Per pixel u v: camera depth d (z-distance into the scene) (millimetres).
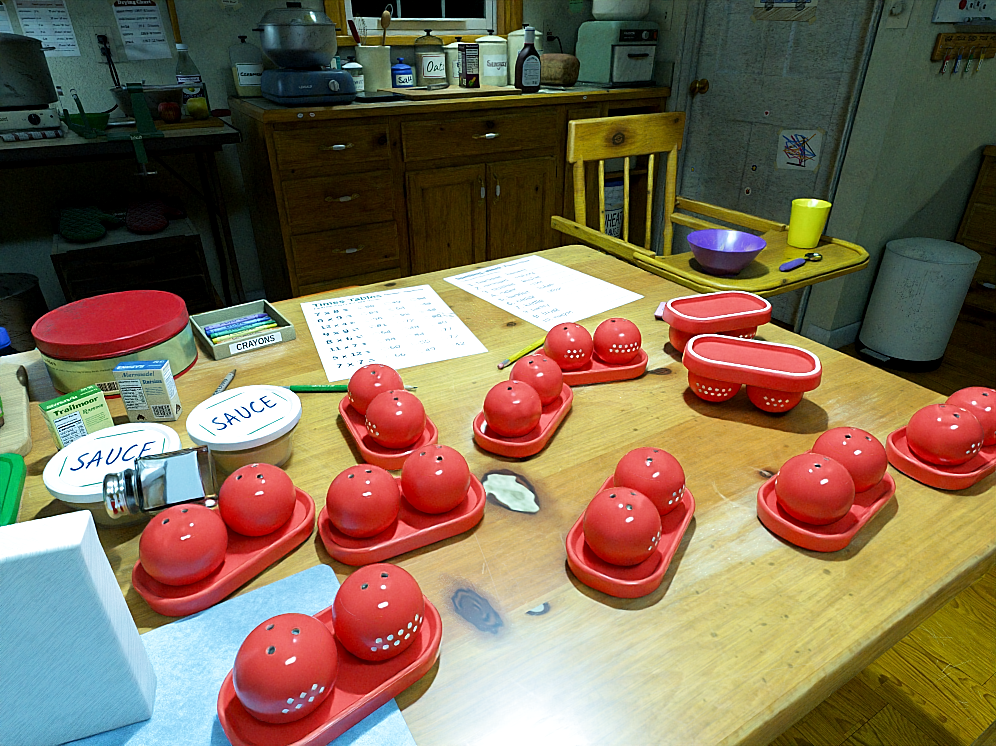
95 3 2167
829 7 2240
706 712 399
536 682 418
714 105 2755
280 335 870
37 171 2275
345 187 2250
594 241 1305
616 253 1254
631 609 470
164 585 475
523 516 561
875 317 2374
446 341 877
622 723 393
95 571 339
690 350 705
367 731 385
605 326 776
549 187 2709
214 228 2480
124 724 386
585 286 1066
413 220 2441
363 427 664
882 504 546
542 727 391
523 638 448
